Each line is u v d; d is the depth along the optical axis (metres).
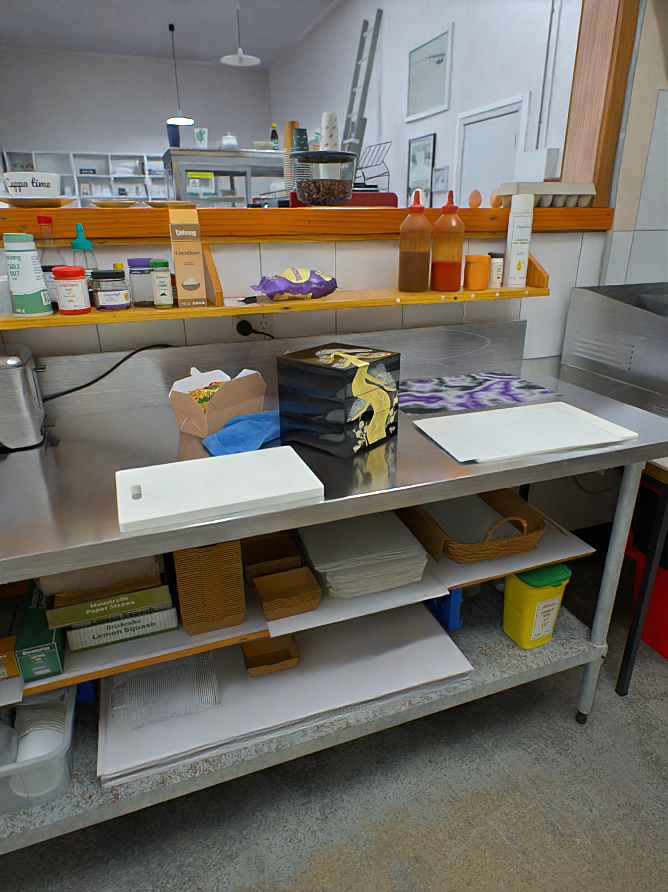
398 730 1.617
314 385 1.168
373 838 1.336
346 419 1.142
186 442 1.269
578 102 1.804
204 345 1.502
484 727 1.625
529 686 1.765
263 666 1.353
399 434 1.308
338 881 1.250
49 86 9.274
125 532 0.907
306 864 1.284
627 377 1.695
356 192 2.362
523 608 1.464
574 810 1.396
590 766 1.508
